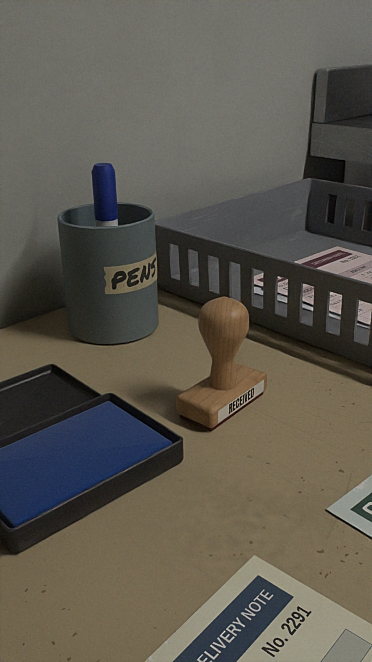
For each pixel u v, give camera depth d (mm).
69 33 509
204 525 322
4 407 419
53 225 552
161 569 296
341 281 455
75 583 289
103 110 553
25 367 474
